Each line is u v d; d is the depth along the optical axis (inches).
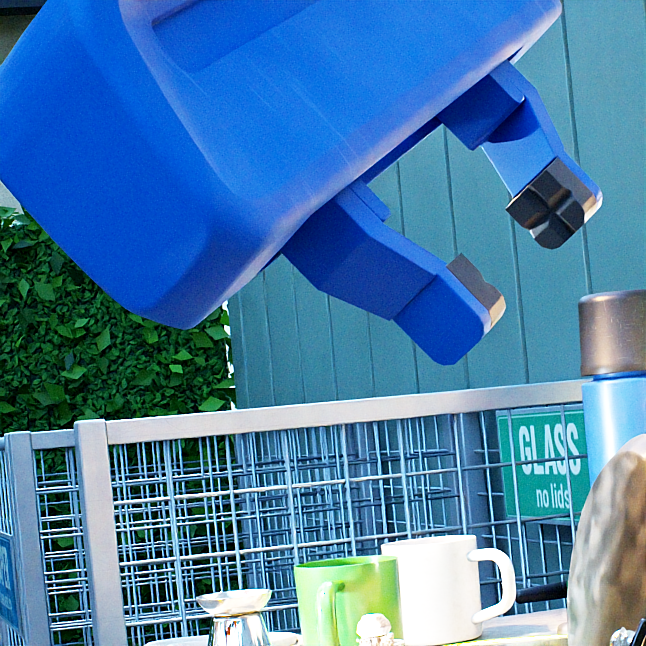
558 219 19.36
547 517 64.66
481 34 19.16
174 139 14.67
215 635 45.47
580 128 76.04
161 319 15.39
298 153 15.81
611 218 73.85
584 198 19.26
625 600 37.10
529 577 64.27
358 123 16.68
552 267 79.50
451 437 88.74
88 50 14.66
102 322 138.06
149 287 15.14
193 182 14.63
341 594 50.49
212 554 60.50
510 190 19.78
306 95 16.43
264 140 15.62
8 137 15.37
